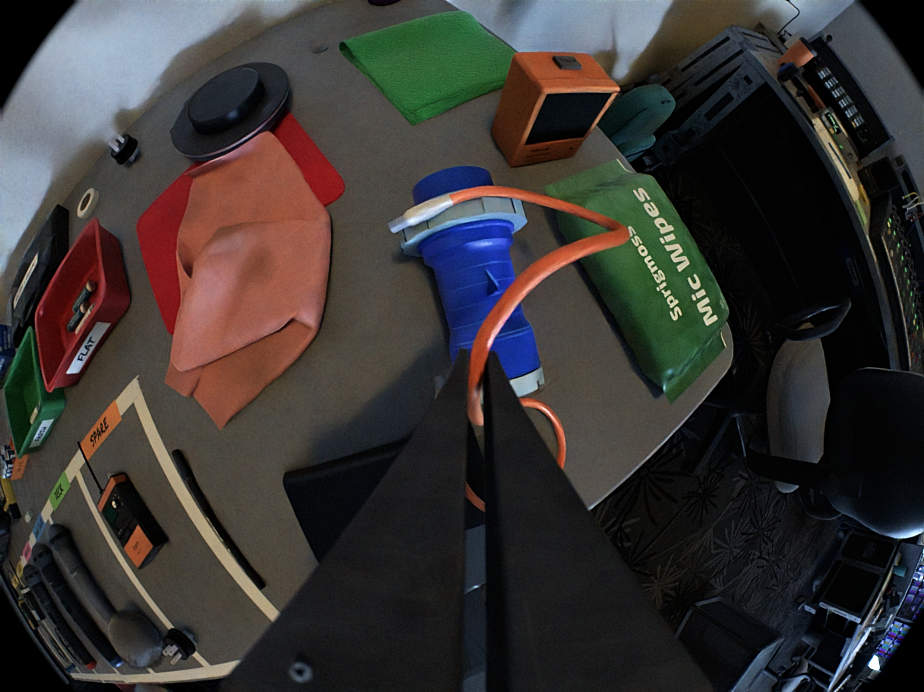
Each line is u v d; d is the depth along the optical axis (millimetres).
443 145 273
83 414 196
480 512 229
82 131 163
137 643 127
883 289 422
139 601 178
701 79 747
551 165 284
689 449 1075
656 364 237
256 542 220
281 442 234
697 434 1085
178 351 206
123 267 218
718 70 656
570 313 271
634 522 1021
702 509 1064
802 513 1168
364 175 262
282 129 252
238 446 228
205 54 243
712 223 1198
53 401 166
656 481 1046
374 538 54
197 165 238
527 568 51
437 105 272
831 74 379
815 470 398
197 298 209
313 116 261
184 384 217
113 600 166
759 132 992
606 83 184
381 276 256
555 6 491
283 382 238
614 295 244
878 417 263
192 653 167
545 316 268
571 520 62
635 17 582
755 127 994
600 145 296
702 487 1071
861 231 431
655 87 715
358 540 53
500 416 92
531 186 279
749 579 1078
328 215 242
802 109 413
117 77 152
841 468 330
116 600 167
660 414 274
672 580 1021
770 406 613
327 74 268
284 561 222
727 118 798
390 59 270
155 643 151
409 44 275
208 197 236
